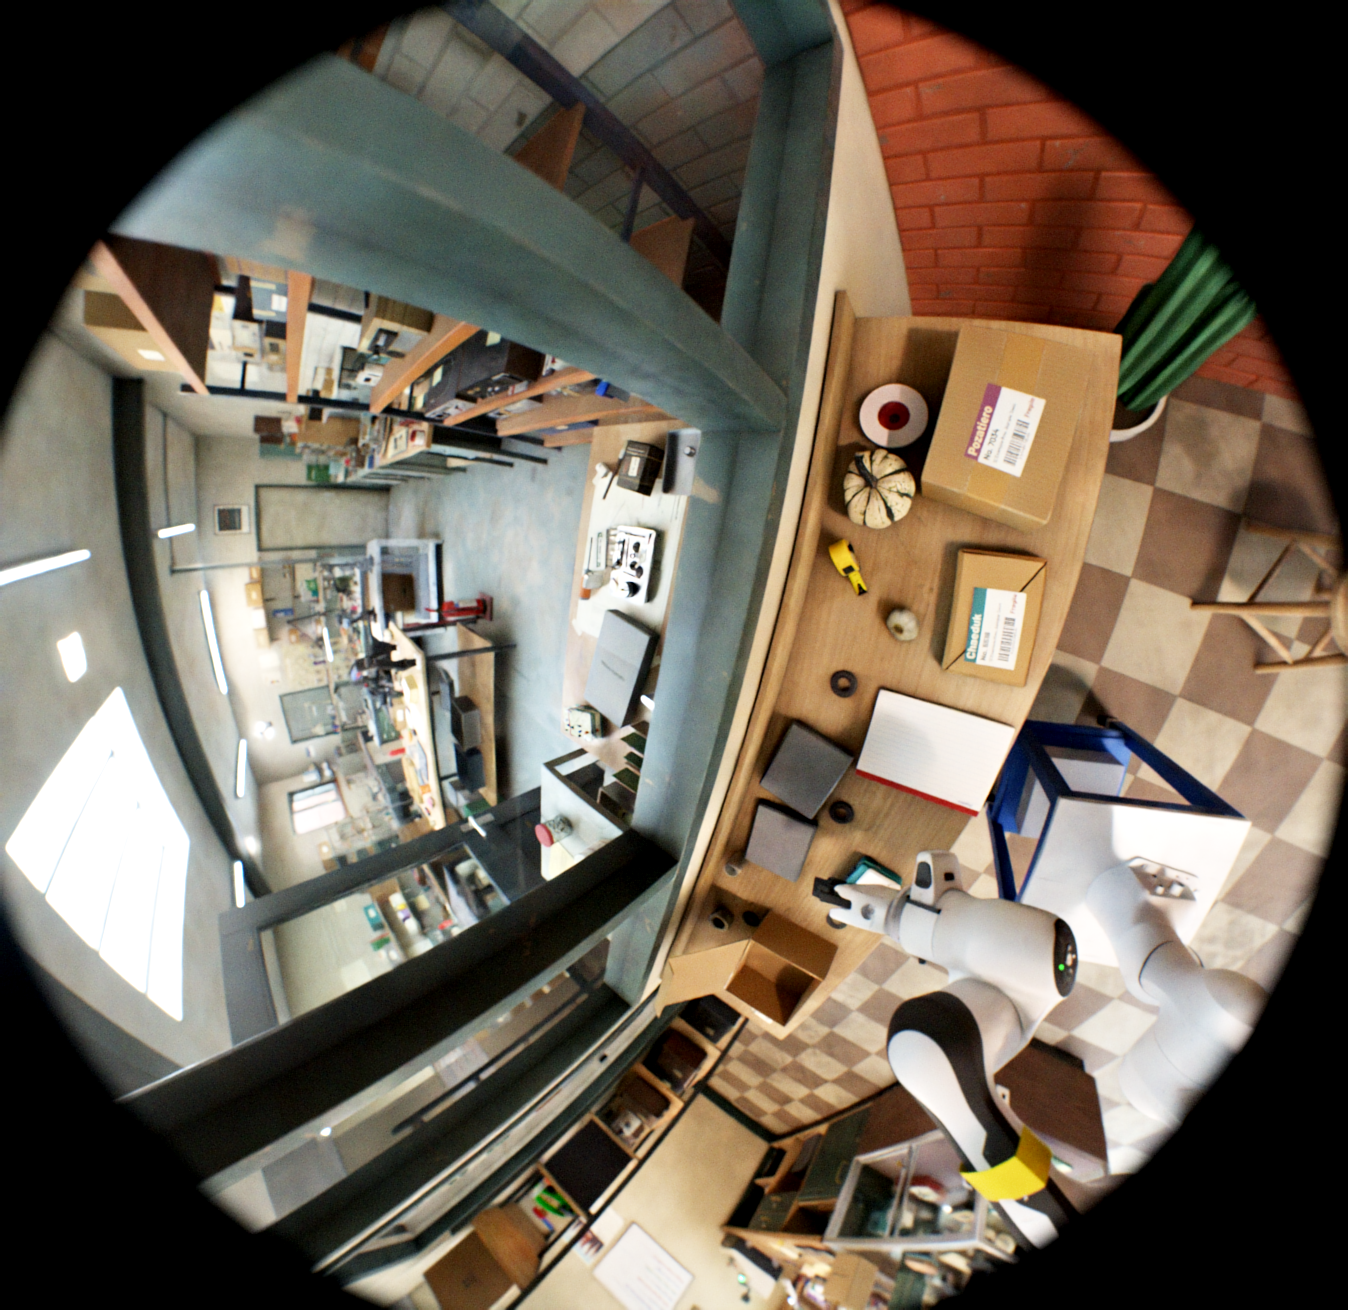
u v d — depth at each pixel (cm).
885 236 48.0
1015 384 27.1
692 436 71.3
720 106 33.9
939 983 119.2
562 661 252.0
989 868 106.6
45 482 59.1
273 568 400.9
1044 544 34.6
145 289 27.3
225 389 81.3
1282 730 38.0
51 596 69.2
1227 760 50.4
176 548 232.2
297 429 249.2
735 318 37.1
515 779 333.7
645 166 46.8
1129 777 73.0
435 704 458.7
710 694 50.0
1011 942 21.6
